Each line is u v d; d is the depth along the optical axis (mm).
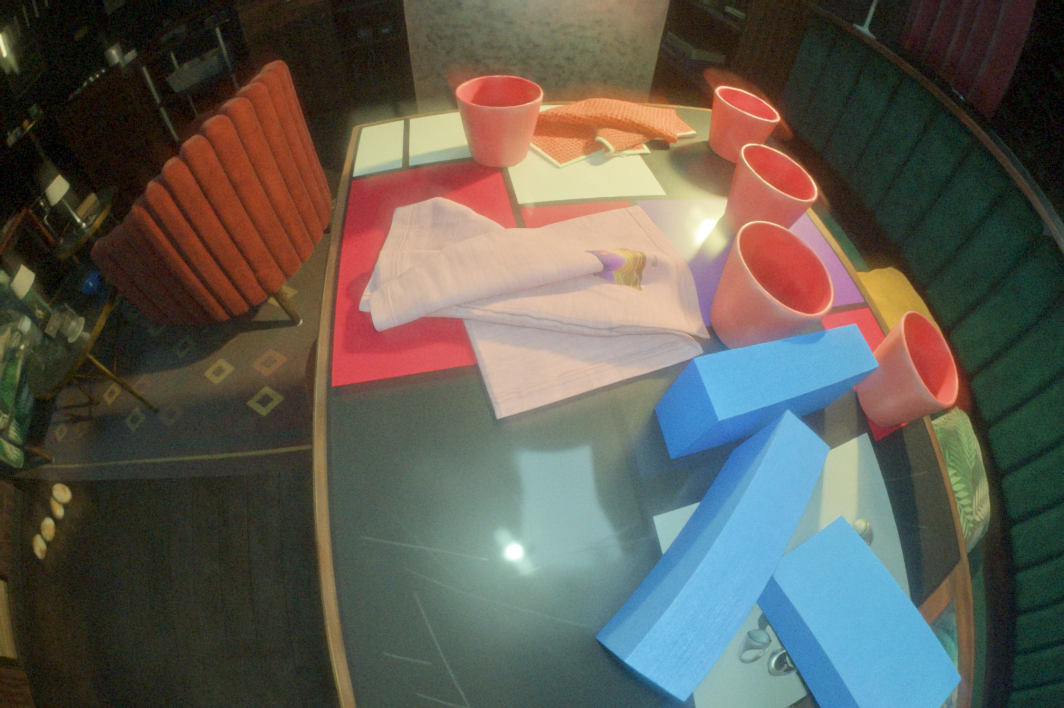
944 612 196
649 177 488
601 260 370
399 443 310
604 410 327
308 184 1023
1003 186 377
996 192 406
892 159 739
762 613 237
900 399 265
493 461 305
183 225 703
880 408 296
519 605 252
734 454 294
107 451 968
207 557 858
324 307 376
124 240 653
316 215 1101
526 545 274
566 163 491
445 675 223
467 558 268
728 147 505
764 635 214
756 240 328
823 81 886
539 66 1020
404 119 560
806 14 830
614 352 350
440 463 303
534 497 292
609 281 380
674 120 558
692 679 155
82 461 928
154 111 1581
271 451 1034
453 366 345
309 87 1820
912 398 249
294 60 1637
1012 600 303
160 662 645
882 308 656
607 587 258
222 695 646
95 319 753
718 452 308
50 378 647
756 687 206
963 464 449
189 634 724
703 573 185
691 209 459
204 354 1188
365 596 249
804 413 311
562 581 261
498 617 247
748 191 376
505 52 982
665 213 451
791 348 259
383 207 447
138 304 880
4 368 635
